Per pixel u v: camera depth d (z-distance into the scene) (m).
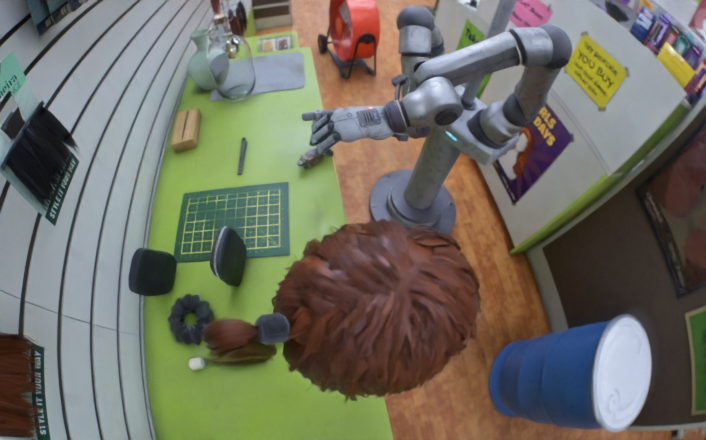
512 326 1.389
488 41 0.396
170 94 0.698
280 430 0.407
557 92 0.969
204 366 0.439
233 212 0.592
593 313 1.043
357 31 1.774
